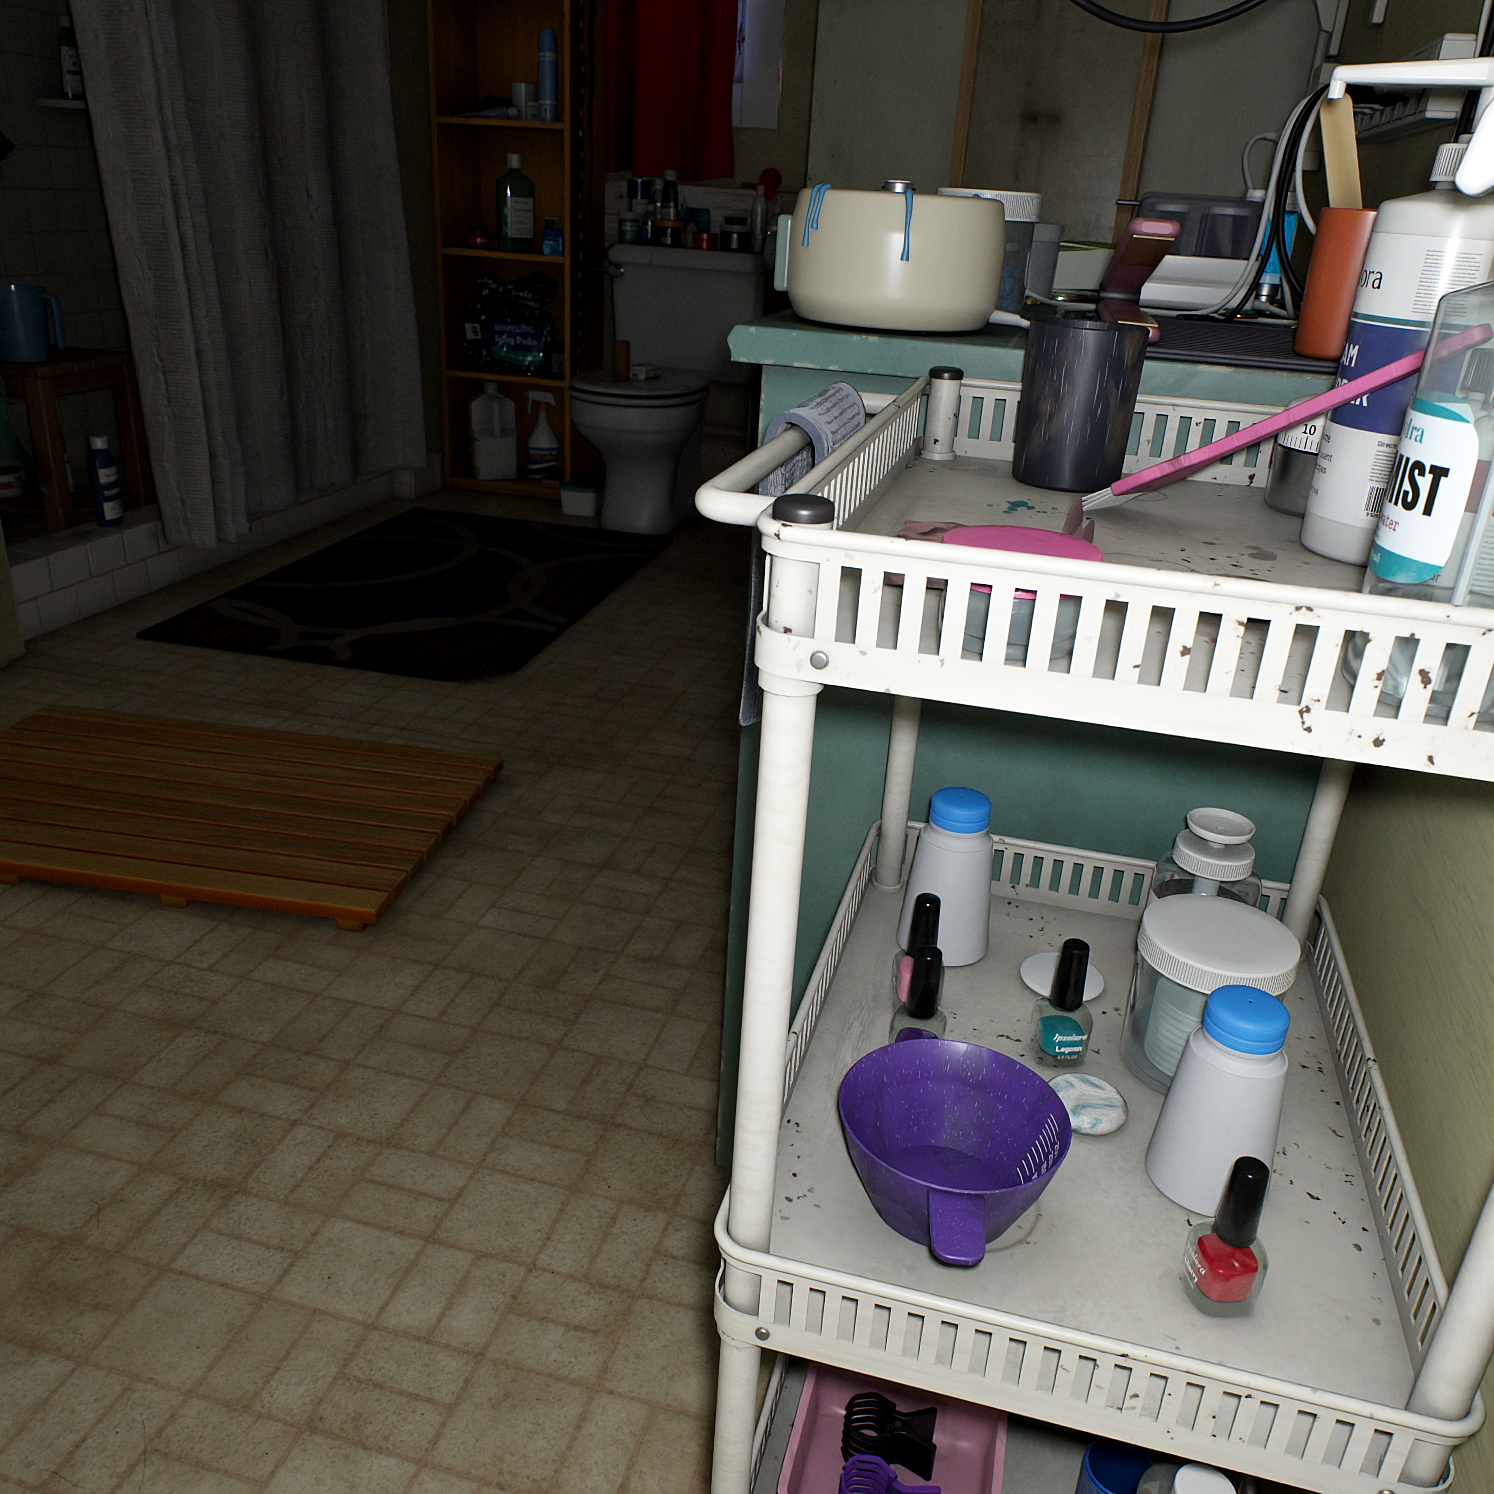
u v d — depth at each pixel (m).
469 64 3.665
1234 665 0.388
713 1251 1.174
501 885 1.757
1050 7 1.885
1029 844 0.892
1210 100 1.758
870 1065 0.646
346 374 3.380
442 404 3.897
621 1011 1.506
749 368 3.652
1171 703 0.397
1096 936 0.872
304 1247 1.150
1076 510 0.603
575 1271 1.143
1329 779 0.802
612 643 2.709
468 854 1.832
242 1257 1.135
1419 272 0.547
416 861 1.732
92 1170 1.222
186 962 1.546
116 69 2.484
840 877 0.988
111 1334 1.053
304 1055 1.398
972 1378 0.527
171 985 1.501
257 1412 0.996
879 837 0.906
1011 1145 0.644
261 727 2.200
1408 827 0.768
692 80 3.668
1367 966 0.806
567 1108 1.343
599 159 3.684
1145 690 0.397
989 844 0.811
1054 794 0.916
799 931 1.017
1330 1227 0.631
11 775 1.893
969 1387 0.529
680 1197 1.234
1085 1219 0.626
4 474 2.841
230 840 1.751
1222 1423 0.524
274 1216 1.182
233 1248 1.144
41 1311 1.070
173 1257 1.131
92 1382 1.011
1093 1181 0.651
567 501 3.704
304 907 1.622
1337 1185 0.659
